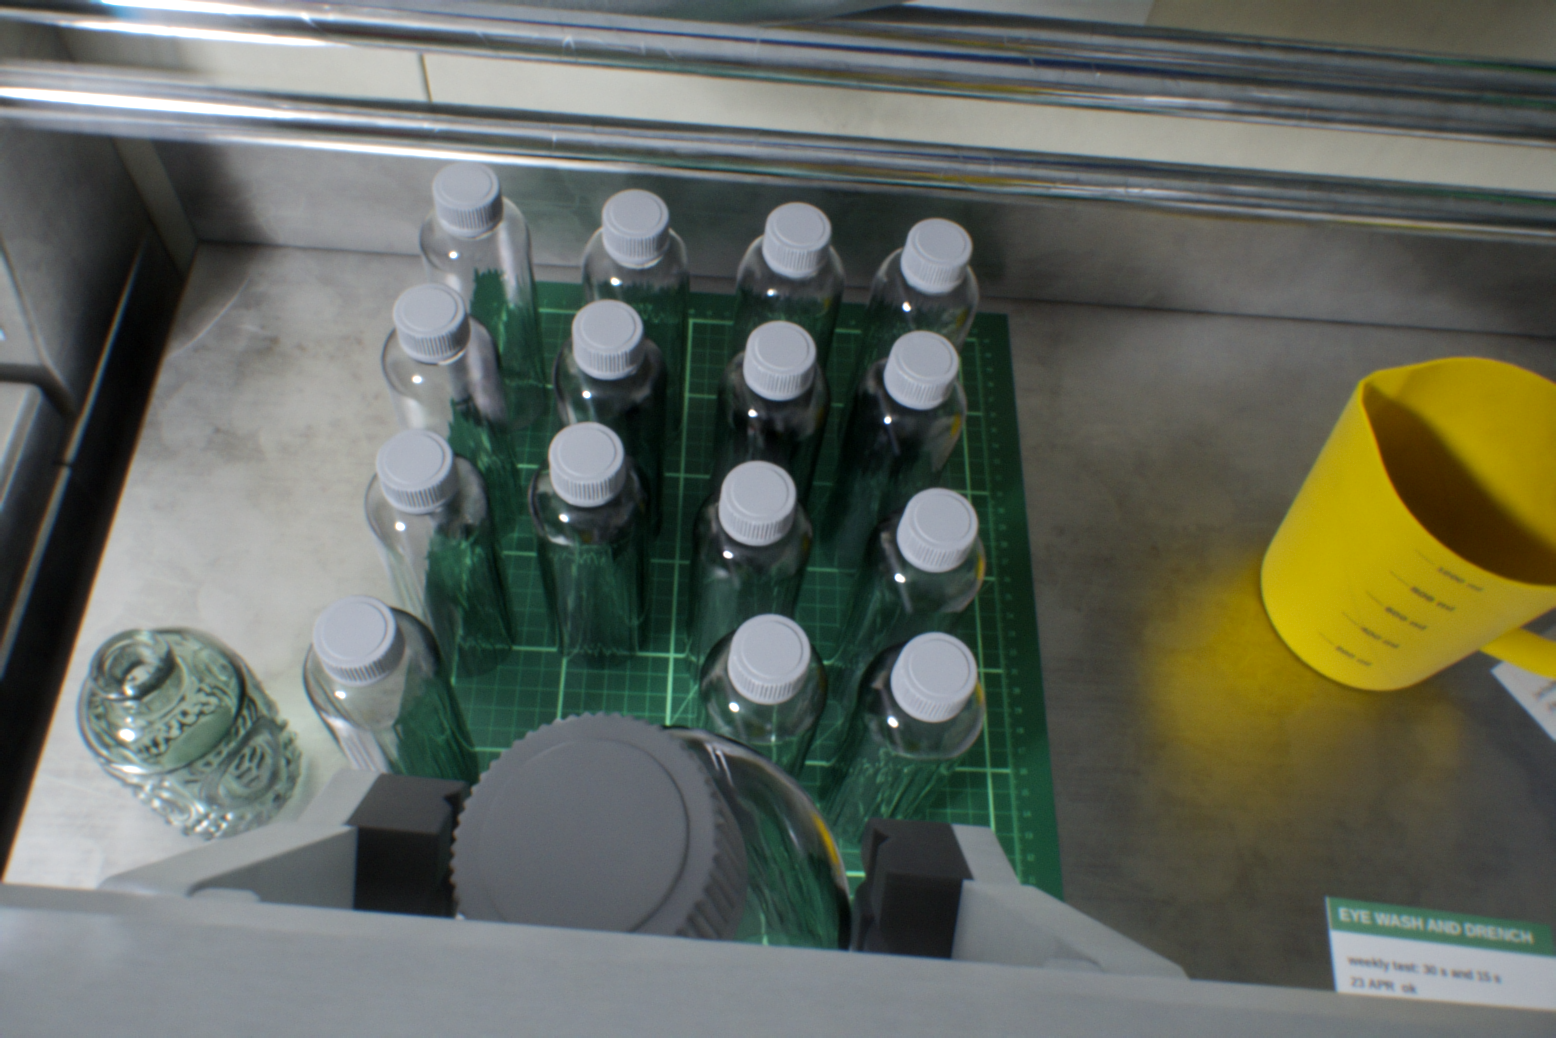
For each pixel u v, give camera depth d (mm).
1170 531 661
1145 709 611
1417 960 563
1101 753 597
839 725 589
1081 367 708
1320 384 719
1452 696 630
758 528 462
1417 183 230
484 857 124
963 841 142
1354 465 549
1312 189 227
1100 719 606
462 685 580
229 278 681
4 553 571
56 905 91
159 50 598
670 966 92
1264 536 666
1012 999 93
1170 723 608
